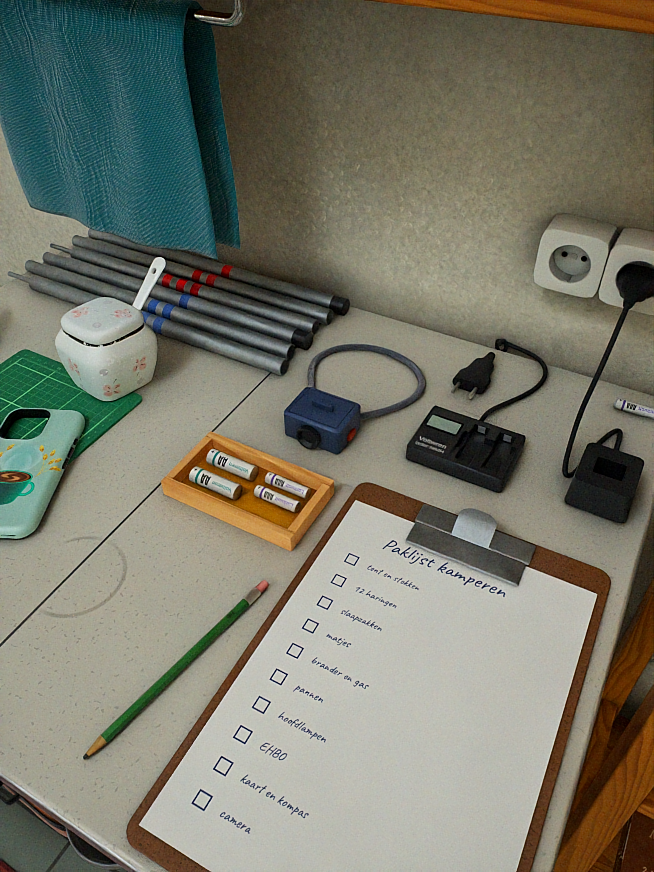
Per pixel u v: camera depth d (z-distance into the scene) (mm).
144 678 503
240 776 448
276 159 814
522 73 631
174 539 596
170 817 431
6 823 1077
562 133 645
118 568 574
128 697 493
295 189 826
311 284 901
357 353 790
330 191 804
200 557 582
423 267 804
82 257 929
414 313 849
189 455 645
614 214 665
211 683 500
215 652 518
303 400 683
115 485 642
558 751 460
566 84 619
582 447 677
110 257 917
